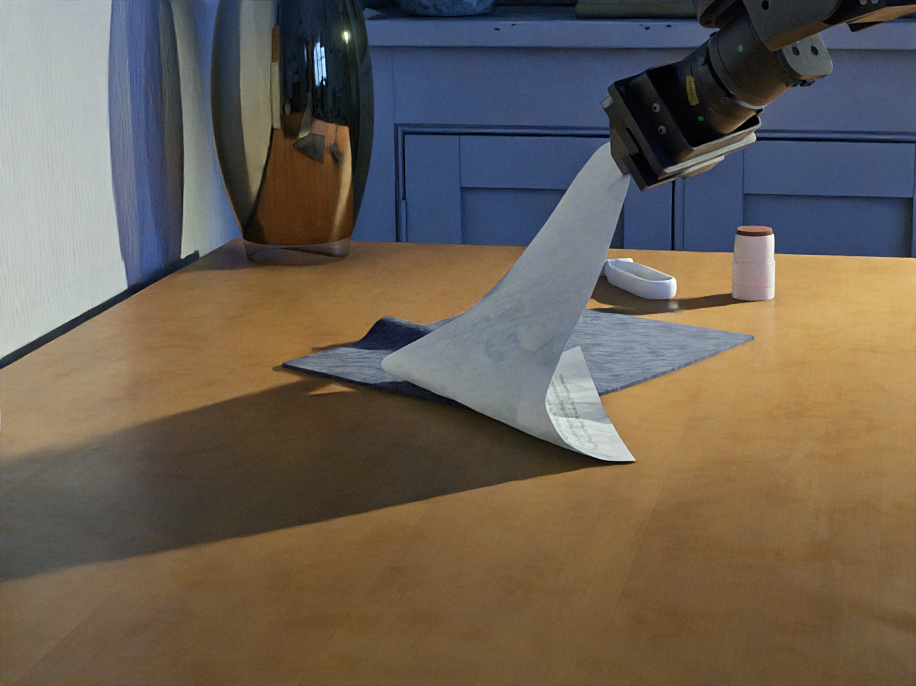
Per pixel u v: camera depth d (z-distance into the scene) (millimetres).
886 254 2323
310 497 1146
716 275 1749
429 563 1035
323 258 1851
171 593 997
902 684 874
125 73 1761
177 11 1881
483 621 954
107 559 1048
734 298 1656
